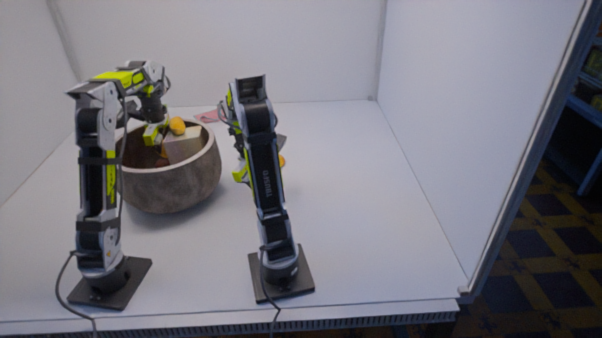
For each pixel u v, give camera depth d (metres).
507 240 1.960
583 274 1.765
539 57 0.571
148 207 0.986
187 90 1.607
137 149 1.149
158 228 1.009
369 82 1.630
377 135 1.407
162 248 0.947
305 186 1.152
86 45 1.468
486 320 1.578
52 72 1.370
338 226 1.003
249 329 0.791
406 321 0.811
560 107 0.532
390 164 1.244
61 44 1.431
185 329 0.778
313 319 0.778
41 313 0.794
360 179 1.177
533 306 1.629
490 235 0.711
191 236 0.981
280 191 0.776
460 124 0.853
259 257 0.810
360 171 1.213
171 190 0.961
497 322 1.569
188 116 1.570
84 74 1.539
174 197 0.976
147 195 0.957
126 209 1.077
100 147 0.805
